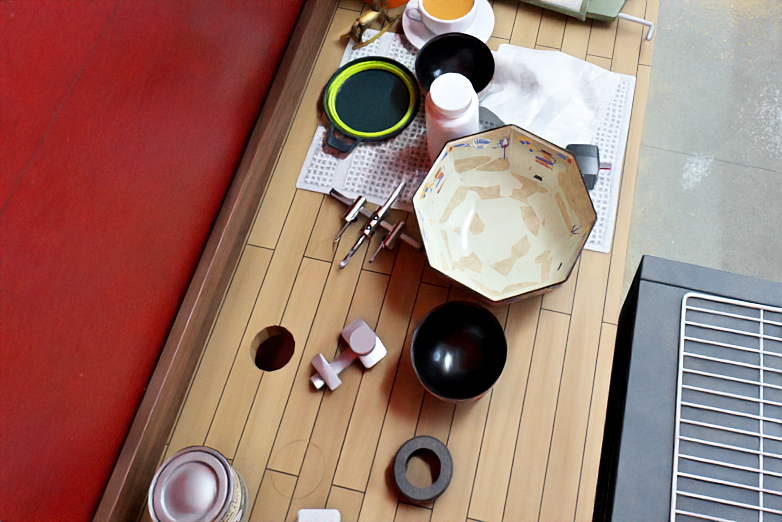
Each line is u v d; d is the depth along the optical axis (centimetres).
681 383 128.6
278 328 125.7
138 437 107.9
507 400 119.6
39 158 80.4
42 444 89.8
